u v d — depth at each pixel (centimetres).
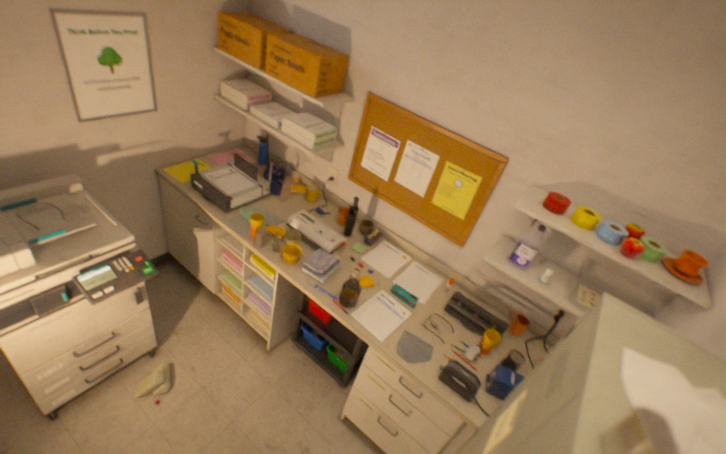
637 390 75.0
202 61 236.4
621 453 59.5
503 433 110.2
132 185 242.2
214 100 258.5
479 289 217.5
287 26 230.9
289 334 273.3
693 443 63.7
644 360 82.8
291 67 204.7
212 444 205.8
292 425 223.5
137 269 173.3
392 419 195.4
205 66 239.8
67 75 183.0
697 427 65.5
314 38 222.2
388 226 244.3
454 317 203.0
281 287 224.2
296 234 220.4
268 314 242.6
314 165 264.1
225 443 207.7
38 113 182.1
